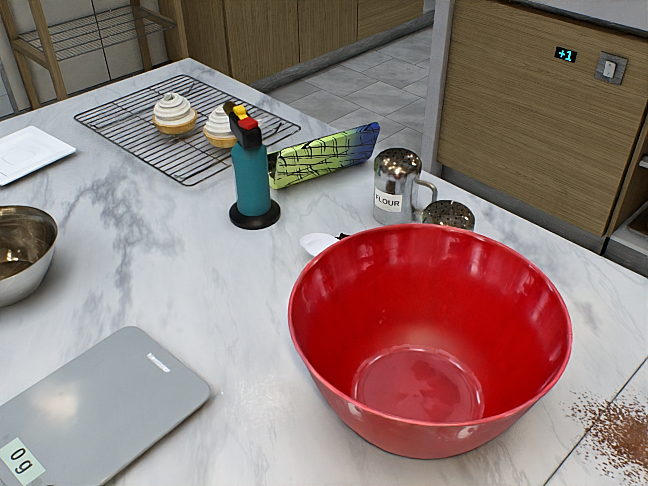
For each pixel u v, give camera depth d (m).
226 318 0.842
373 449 0.685
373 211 1.010
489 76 2.219
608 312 0.844
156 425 0.690
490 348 0.746
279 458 0.677
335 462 0.673
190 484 0.655
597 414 0.718
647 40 1.812
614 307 0.851
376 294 0.776
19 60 2.872
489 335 0.748
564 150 2.135
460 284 0.765
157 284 0.895
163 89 1.345
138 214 1.028
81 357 0.767
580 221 2.215
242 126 0.906
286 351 0.795
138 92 1.339
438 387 0.743
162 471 0.667
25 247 0.932
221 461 0.675
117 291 0.885
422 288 0.781
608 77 1.907
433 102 2.419
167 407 0.709
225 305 0.861
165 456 0.681
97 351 0.775
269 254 0.945
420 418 0.710
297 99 3.311
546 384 0.605
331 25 3.411
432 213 0.839
